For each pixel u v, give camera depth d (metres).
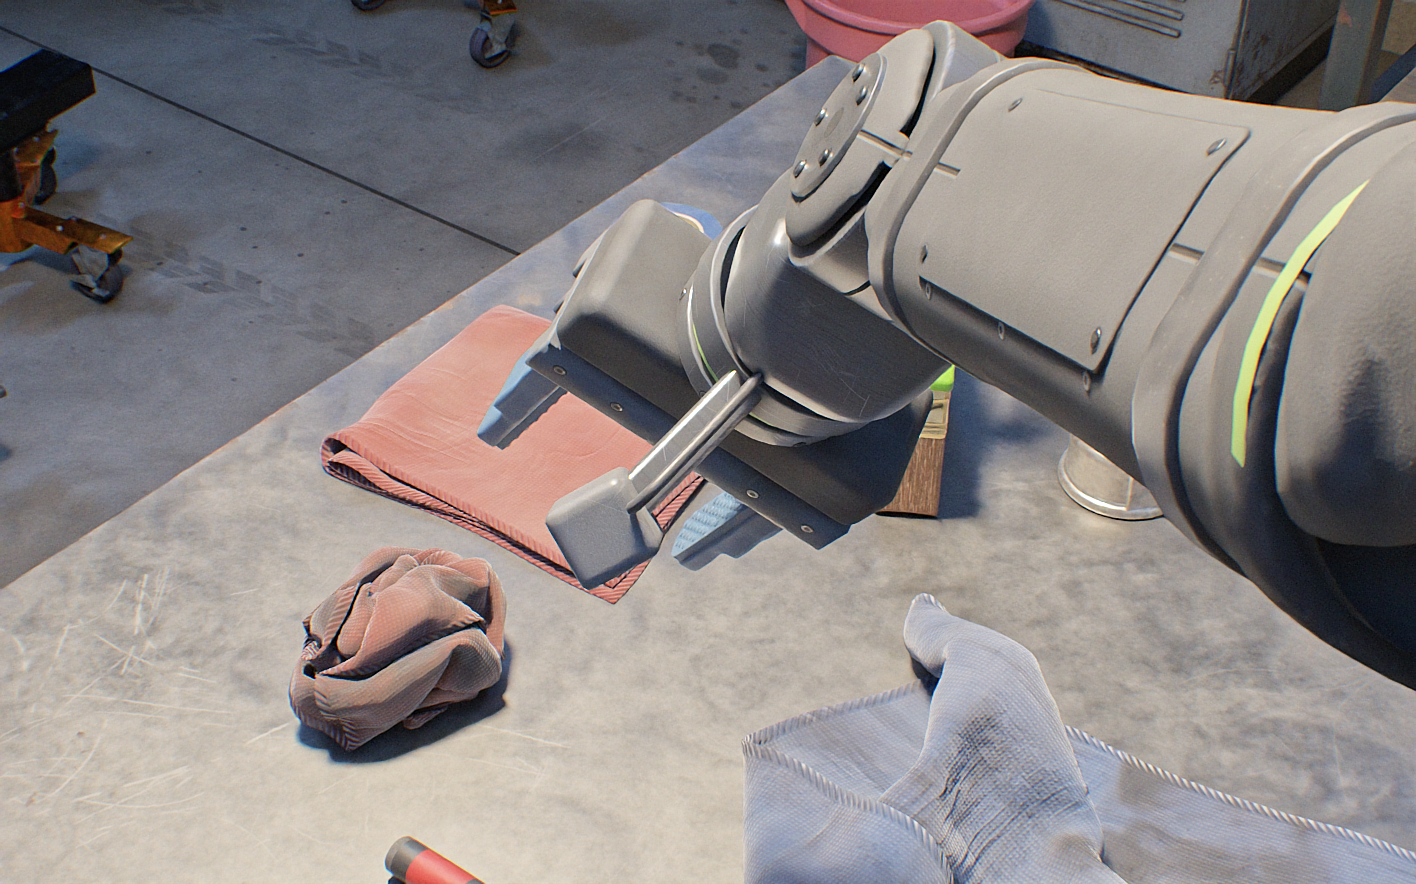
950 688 0.840
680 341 0.605
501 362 1.103
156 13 3.323
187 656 0.932
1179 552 0.999
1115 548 1.001
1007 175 0.421
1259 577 0.285
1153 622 0.960
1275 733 0.905
